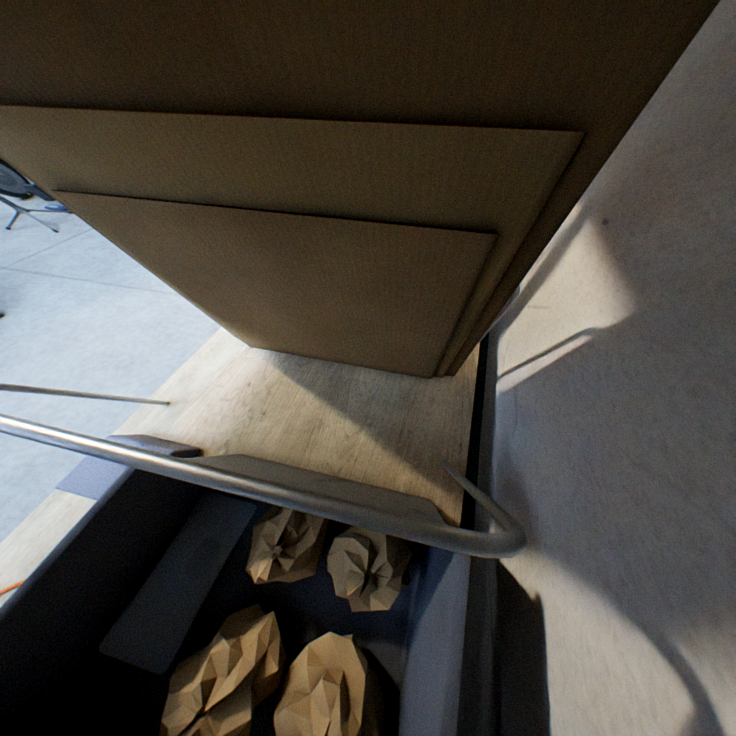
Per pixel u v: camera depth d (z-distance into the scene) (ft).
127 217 0.802
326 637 0.859
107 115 0.546
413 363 1.446
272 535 0.968
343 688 0.755
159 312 2.980
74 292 3.214
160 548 1.024
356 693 0.754
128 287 3.282
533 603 0.780
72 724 0.780
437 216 0.605
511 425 1.307
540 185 0.499
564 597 0.670
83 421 2.124
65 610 0.757
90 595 0.813
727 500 0.406
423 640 0.774
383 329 1.142
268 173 0.591
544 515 0.845
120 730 0.787
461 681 1.084
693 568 0.424
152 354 2.580
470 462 1.815
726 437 0.429
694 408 0.489
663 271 0.647
